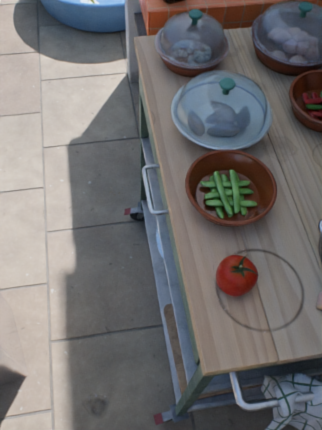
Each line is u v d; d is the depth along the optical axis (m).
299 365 0.966
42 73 2.186
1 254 1.661
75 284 1.606
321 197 0.802
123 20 2.254
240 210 0.770
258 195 0.792
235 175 0.793
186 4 1.083
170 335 1.323
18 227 1.724
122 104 2.087
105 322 1.534
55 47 2.291
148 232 1.532
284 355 0.652
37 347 1.484
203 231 0.759
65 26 2.384
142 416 1.381
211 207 0.776
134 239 1.709
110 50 2.289
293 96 0.900
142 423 1.370
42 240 1.697
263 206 0.761
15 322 1.524
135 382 1.433
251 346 0.658
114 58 2.258
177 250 0.761
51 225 1.733
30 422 1.364
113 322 1.535
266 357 0.650
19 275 1.619
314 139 0.876
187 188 0.751
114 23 2.260
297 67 0.927
